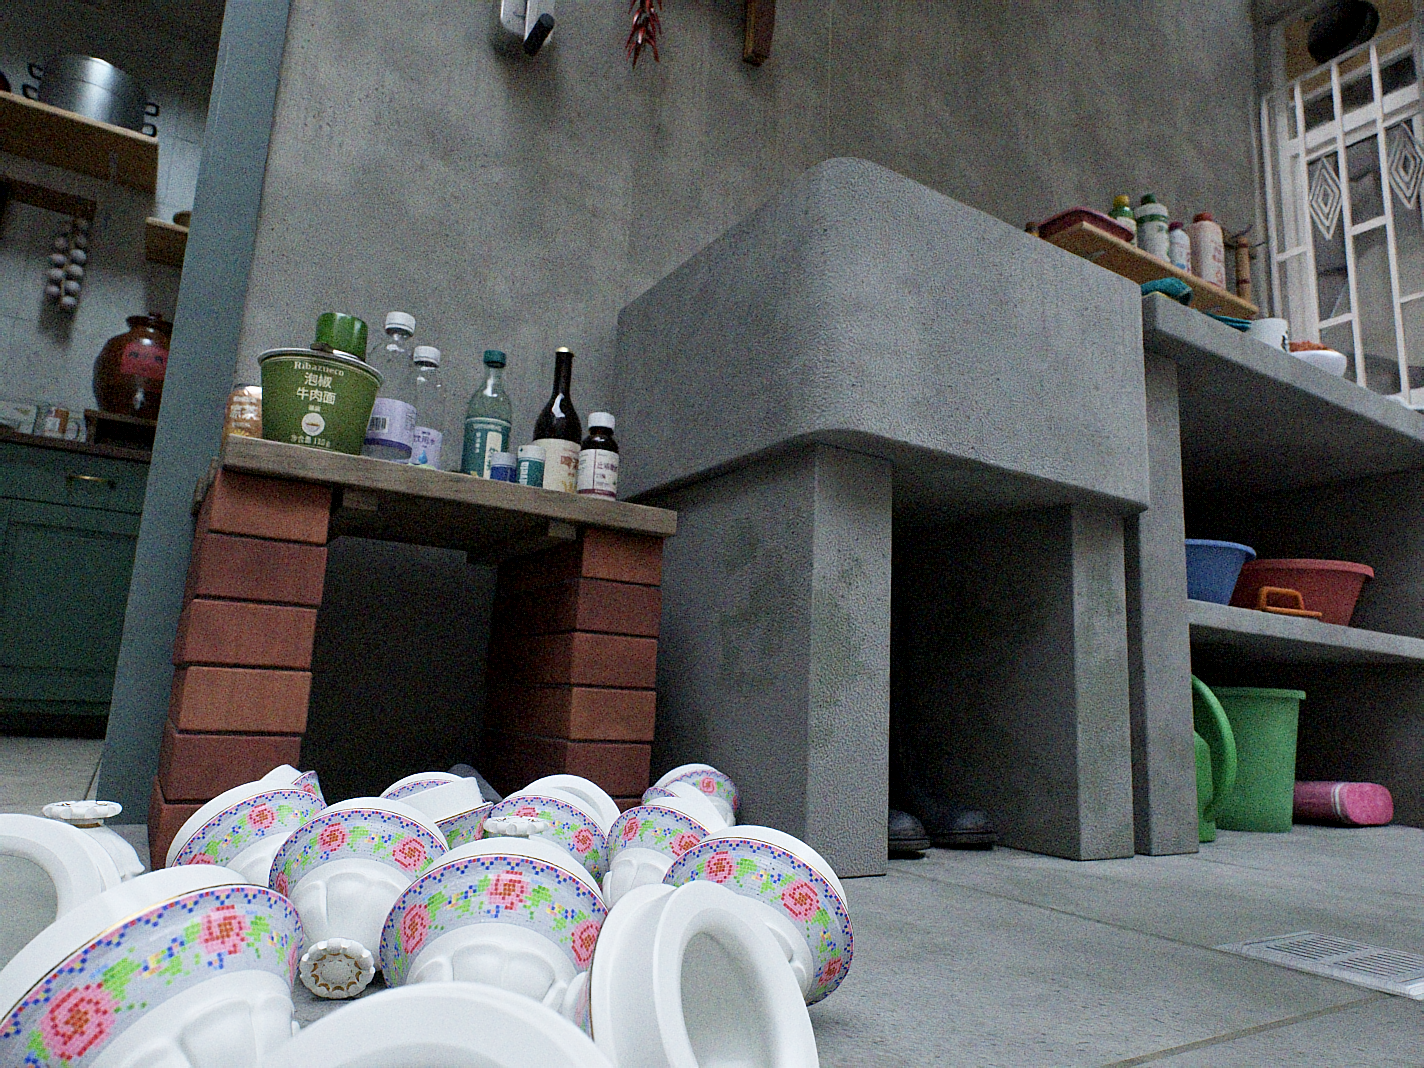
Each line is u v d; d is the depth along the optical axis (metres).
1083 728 1.200
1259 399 1.583
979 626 1.356
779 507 1.066
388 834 0.558
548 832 0.669
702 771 1.012
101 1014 0.294
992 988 0.601
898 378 1.031
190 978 0.309
